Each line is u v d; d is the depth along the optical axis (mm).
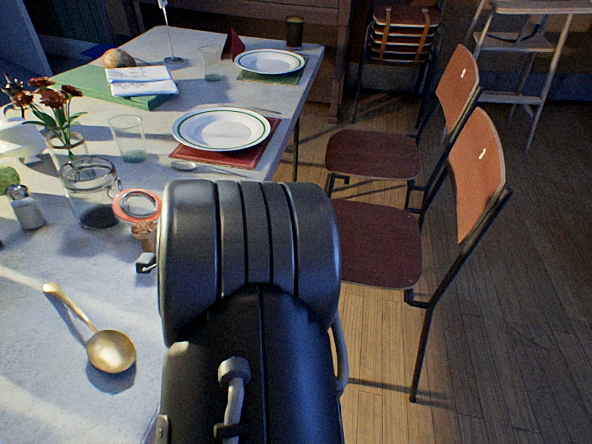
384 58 2681
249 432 163
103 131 1116
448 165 1242
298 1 2503
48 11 3460
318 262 191
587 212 2189
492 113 3132
